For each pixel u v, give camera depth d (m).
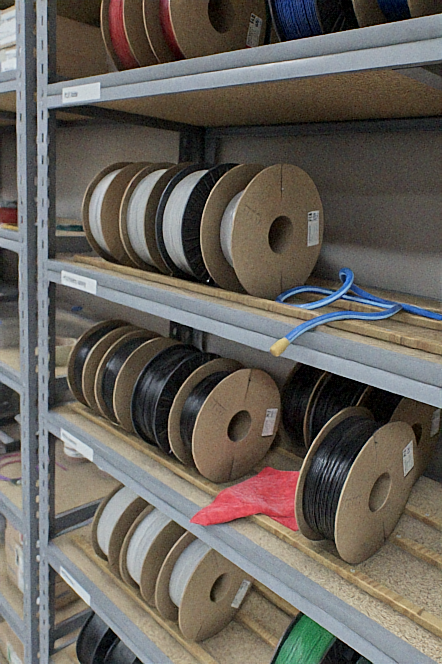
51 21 1.023
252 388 0.918
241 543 0.770
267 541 0.780
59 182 1.891
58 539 1.262
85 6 1.447
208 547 1.001
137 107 1.080
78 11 1.493
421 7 0.577
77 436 1.076
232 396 0.889
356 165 1.072
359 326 0.654
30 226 1.135
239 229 0.746
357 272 1.097
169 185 0.861
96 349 1.079
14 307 1.814
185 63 0.741
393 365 0.571
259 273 0.793
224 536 0.794
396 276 1.038
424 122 0.949
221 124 1.239
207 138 1.330
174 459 0.999
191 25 0.813
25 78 1.063
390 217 1.034
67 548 1.233
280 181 0.779
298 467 1.004
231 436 0.942
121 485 1.150
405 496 0.801
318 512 0.709
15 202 1.684
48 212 1.101
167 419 0.942
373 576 0.722
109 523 1.108
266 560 0.738
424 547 0.773
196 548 1.002
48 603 1.316
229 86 0.697
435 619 0.638
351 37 0.563
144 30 0.887
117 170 1.033
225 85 0.694
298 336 0.656
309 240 0.852
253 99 0.898
